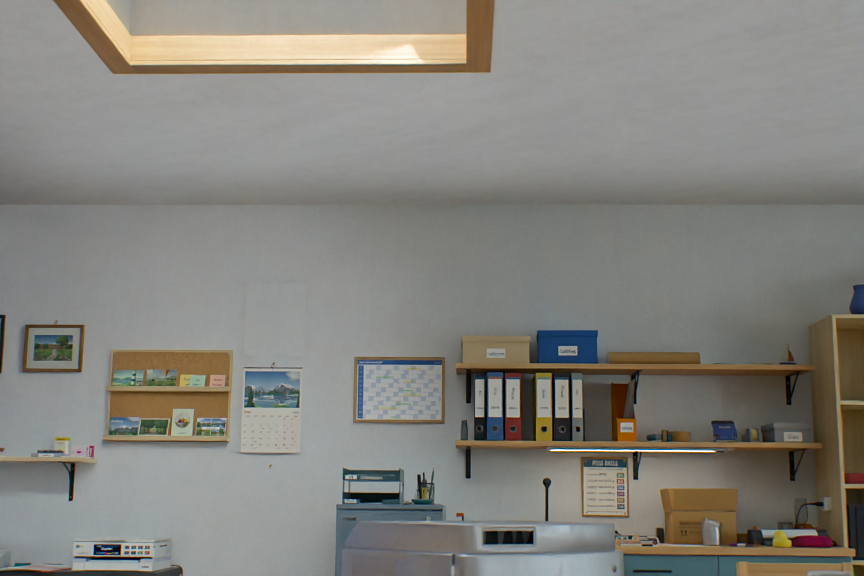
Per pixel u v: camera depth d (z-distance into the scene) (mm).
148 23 4157
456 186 5707
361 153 5186
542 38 3897
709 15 3704
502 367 5626
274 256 6031
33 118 4753
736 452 5775
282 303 5985
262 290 6001
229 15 4152
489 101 4507
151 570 5345
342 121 4756
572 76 4238
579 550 3857
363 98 4486
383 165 5366
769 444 5480
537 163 5313
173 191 5843
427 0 4137
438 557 3635
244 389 5890
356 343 5936
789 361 5847
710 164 5305
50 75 4273
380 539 3881
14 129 4895
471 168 5401
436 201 5990
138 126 4842
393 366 5901
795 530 5360
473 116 4681
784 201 5931
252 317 5977
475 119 4717
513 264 5982
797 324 5878
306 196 5916
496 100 4495
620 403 5809
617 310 5921
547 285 5956
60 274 6052
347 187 5742
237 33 4139
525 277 5967
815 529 5377
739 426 5798
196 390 5857
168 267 6039
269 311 5980
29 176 5597
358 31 4125
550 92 4403
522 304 5943
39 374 5961
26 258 6073
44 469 5874
